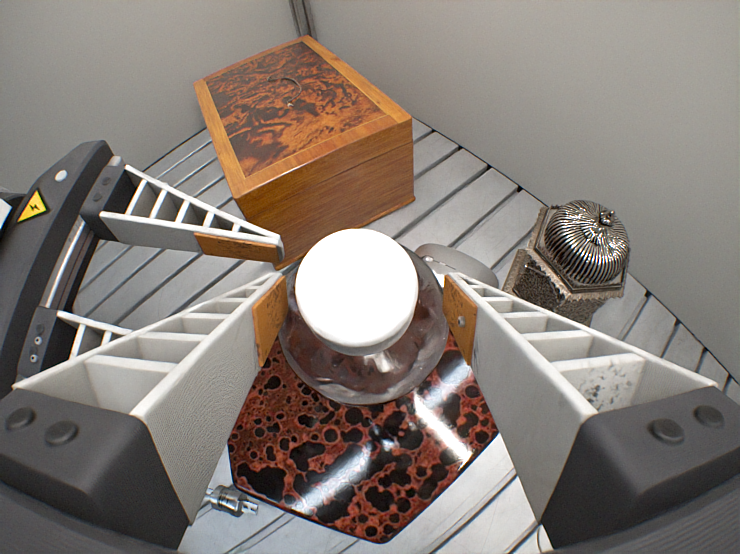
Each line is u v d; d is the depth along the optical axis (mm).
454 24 380
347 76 426
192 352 50
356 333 78
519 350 53
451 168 519
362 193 426
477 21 351
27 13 267
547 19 281
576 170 387
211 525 305
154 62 483
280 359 308
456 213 476
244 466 262
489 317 68
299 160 350
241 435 276
